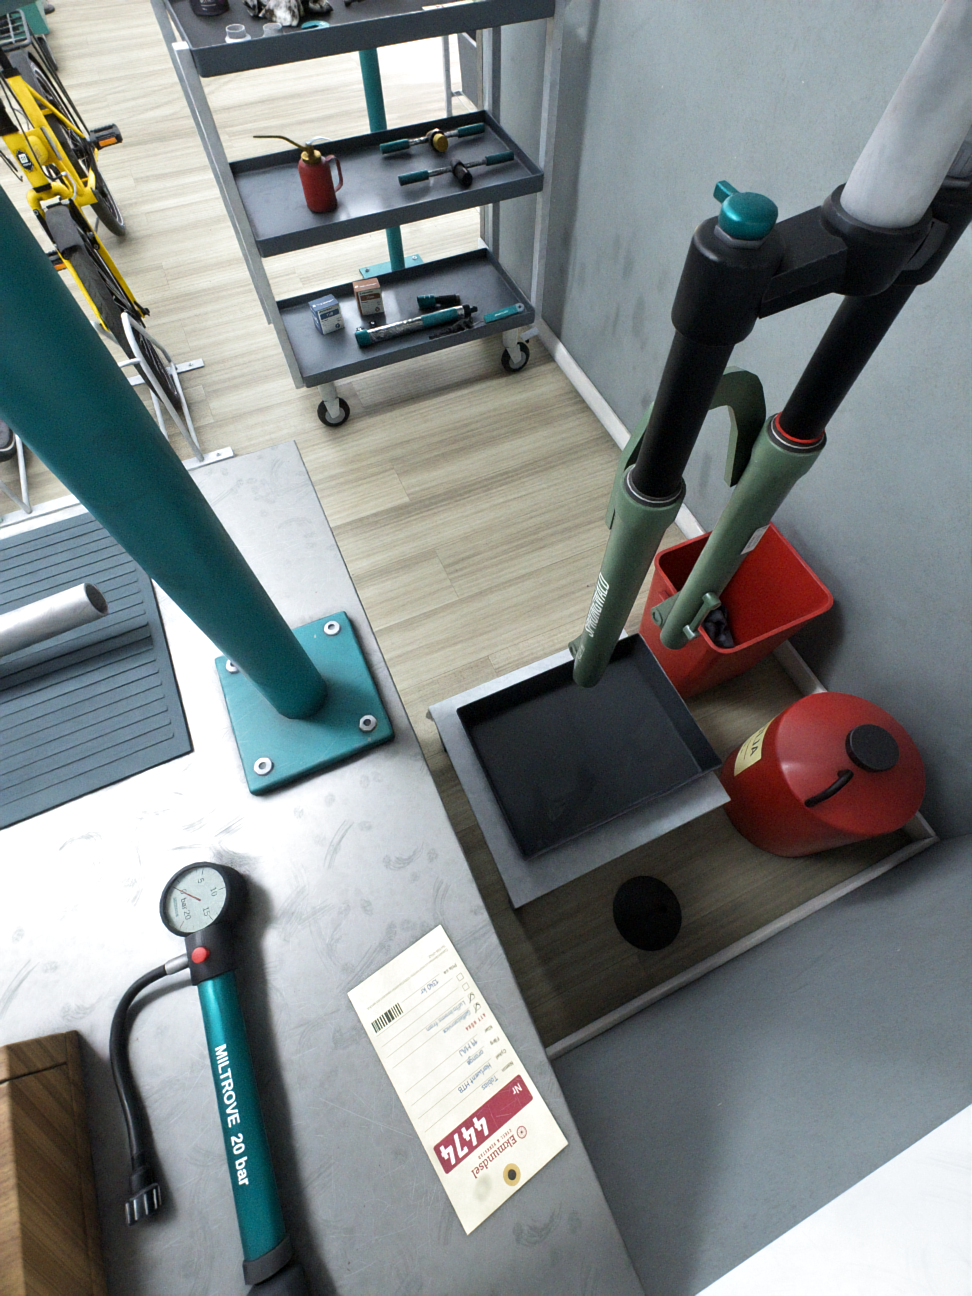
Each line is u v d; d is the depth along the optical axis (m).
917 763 1.048
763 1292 0.242
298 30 1.121
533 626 1.521
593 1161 0.580
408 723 0.454
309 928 0.389
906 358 0.920
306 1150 0.337
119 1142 0.338
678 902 1.220
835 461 1.113
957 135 0.250
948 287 0.829
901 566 1.067
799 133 0.942
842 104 0.867
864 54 0.817
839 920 1.005
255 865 0.406
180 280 2.164
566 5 1.194
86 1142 0.334
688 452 0.400
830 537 1.193
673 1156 0.512
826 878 1.252
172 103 2.778
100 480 0.214
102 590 0.501
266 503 0.550
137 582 0.506
